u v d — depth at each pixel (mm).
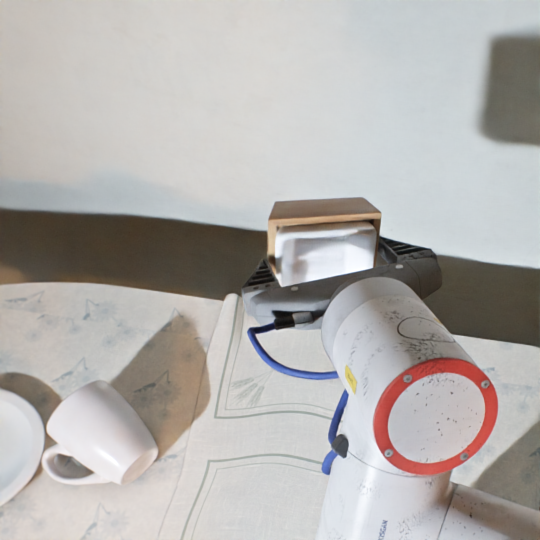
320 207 763
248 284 728
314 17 1023
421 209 1258
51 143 1285
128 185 1330
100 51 1125
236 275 1475
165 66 1124
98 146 1271
